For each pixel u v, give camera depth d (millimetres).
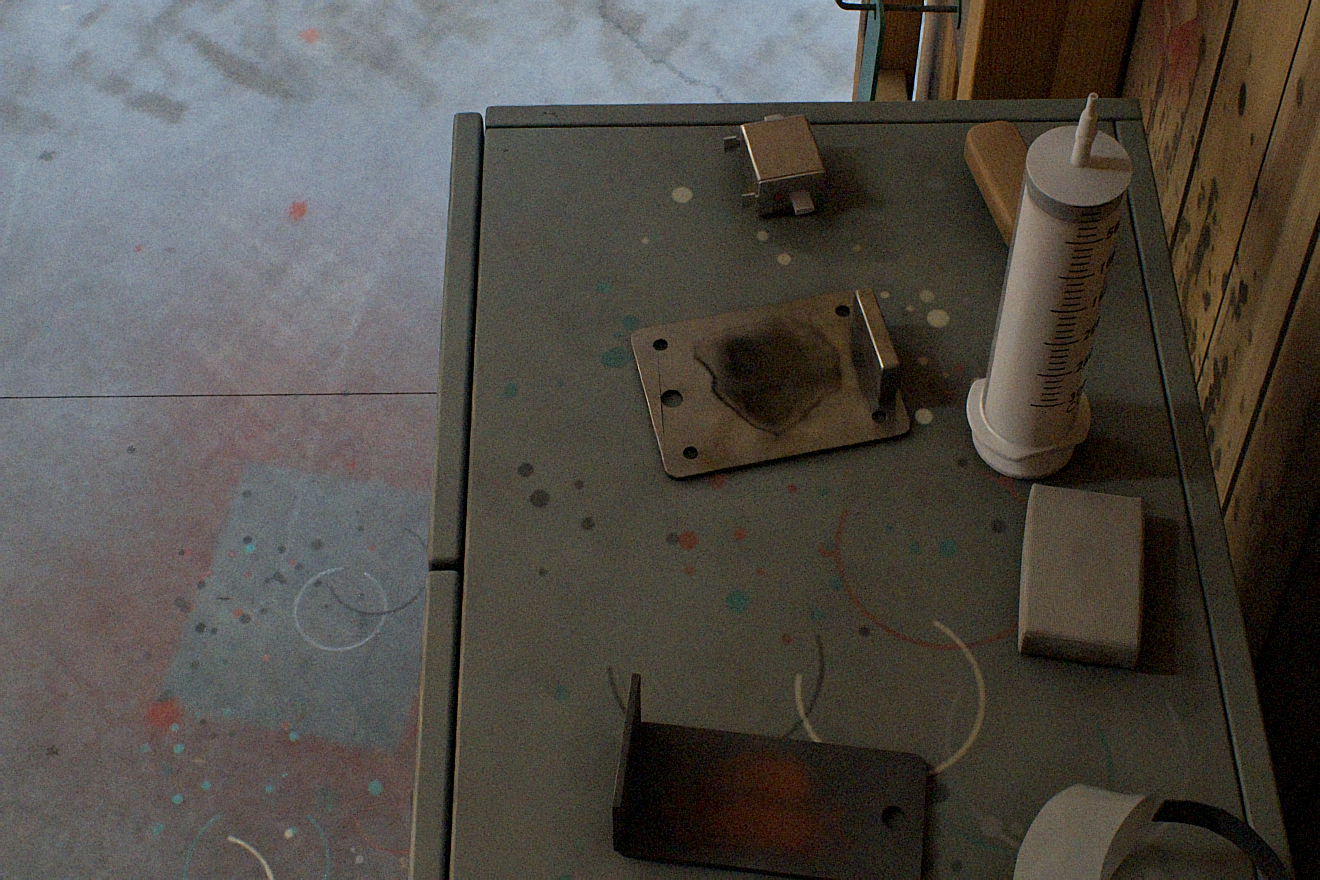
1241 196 1778
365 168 2695
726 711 1173
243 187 2678
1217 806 1137
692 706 1175
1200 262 1905
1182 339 1321
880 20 1624
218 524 2382
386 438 2449
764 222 1382
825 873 1111
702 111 1440
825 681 1183
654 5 2863
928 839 1127
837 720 1169
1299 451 1628
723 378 1303
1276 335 1679
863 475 1264
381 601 2321
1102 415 1288
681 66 2795
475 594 1219
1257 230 1728
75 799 2186
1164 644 1195
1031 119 1433
